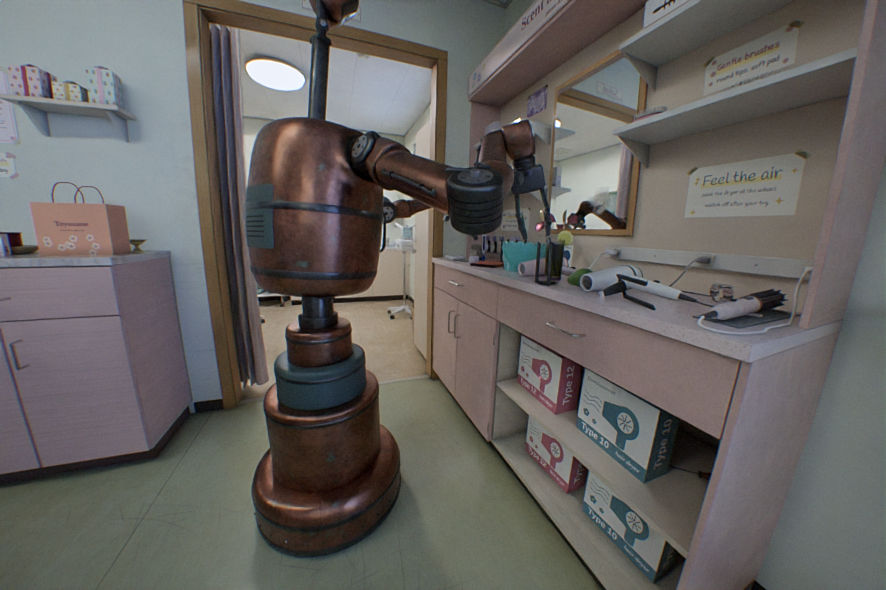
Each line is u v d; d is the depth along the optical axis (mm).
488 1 1686
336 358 905
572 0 953
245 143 3637
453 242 1904
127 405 1057
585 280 844
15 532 827
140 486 1035
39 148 1102
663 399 560
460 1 1635
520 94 1636
